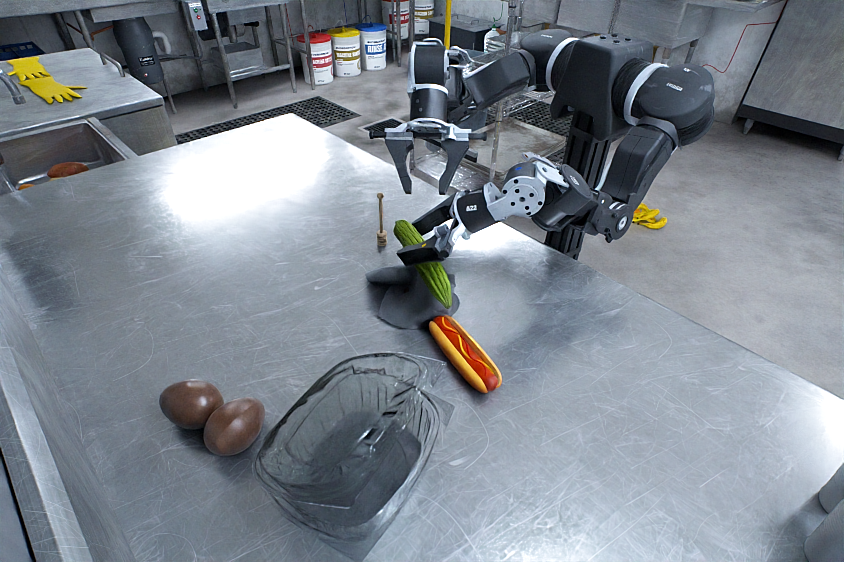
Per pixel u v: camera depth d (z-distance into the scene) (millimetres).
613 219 729
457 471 557
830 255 2440
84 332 717
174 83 4041
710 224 2646
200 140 1244
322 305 770
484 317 755
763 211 2761
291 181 1084
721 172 3130
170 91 4049
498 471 558
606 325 746
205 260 856
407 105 3974
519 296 795
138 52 3347
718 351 708
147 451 570
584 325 745
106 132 1404
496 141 2215
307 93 4155
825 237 2566
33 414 434
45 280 806
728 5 2909
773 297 2183
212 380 652
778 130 3687
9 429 408
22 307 756
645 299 794
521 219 2655
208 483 541
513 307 774
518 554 489
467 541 498
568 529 509
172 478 545
